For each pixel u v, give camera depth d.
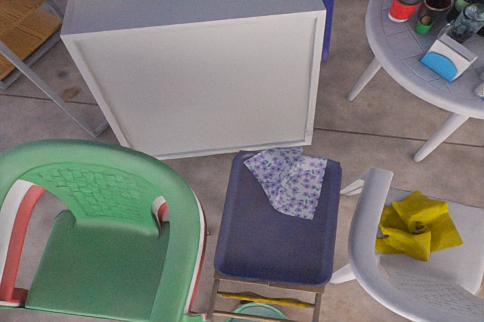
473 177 1.991
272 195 1.196
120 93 1.561
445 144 2.047
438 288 1.319
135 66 1.457
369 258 1.181
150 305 1.277
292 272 1.142
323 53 2.133
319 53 1.469
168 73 1.500
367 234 1.224
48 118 2.116
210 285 1.844
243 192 1.216
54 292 1.293
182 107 1.662
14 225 1.246
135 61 1.438
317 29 1.379
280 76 1.570
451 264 1.462
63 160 1.071
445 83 1.363
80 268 1.321
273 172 1.222
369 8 1.467
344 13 2.303
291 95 1.667
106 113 1.623
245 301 1.652
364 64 2.198
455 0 1.453
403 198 1.529
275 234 1.176
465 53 1.256
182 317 1.084
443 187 1.977
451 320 1.048
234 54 1.456
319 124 2.089
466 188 1.974
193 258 1.075
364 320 1.790
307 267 1.146
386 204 1.522
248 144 1.923
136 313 1.270
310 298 1.822
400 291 1.143
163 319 1.046
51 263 1.325
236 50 1.441
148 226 1.344
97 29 1.308
